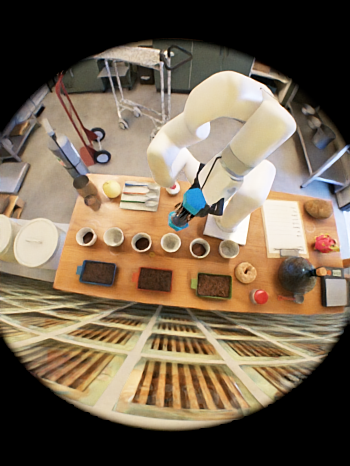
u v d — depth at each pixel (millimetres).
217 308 709
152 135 2002
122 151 2076
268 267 760
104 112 2313
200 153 2066
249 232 811
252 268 737
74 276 747
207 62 1902
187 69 2030
